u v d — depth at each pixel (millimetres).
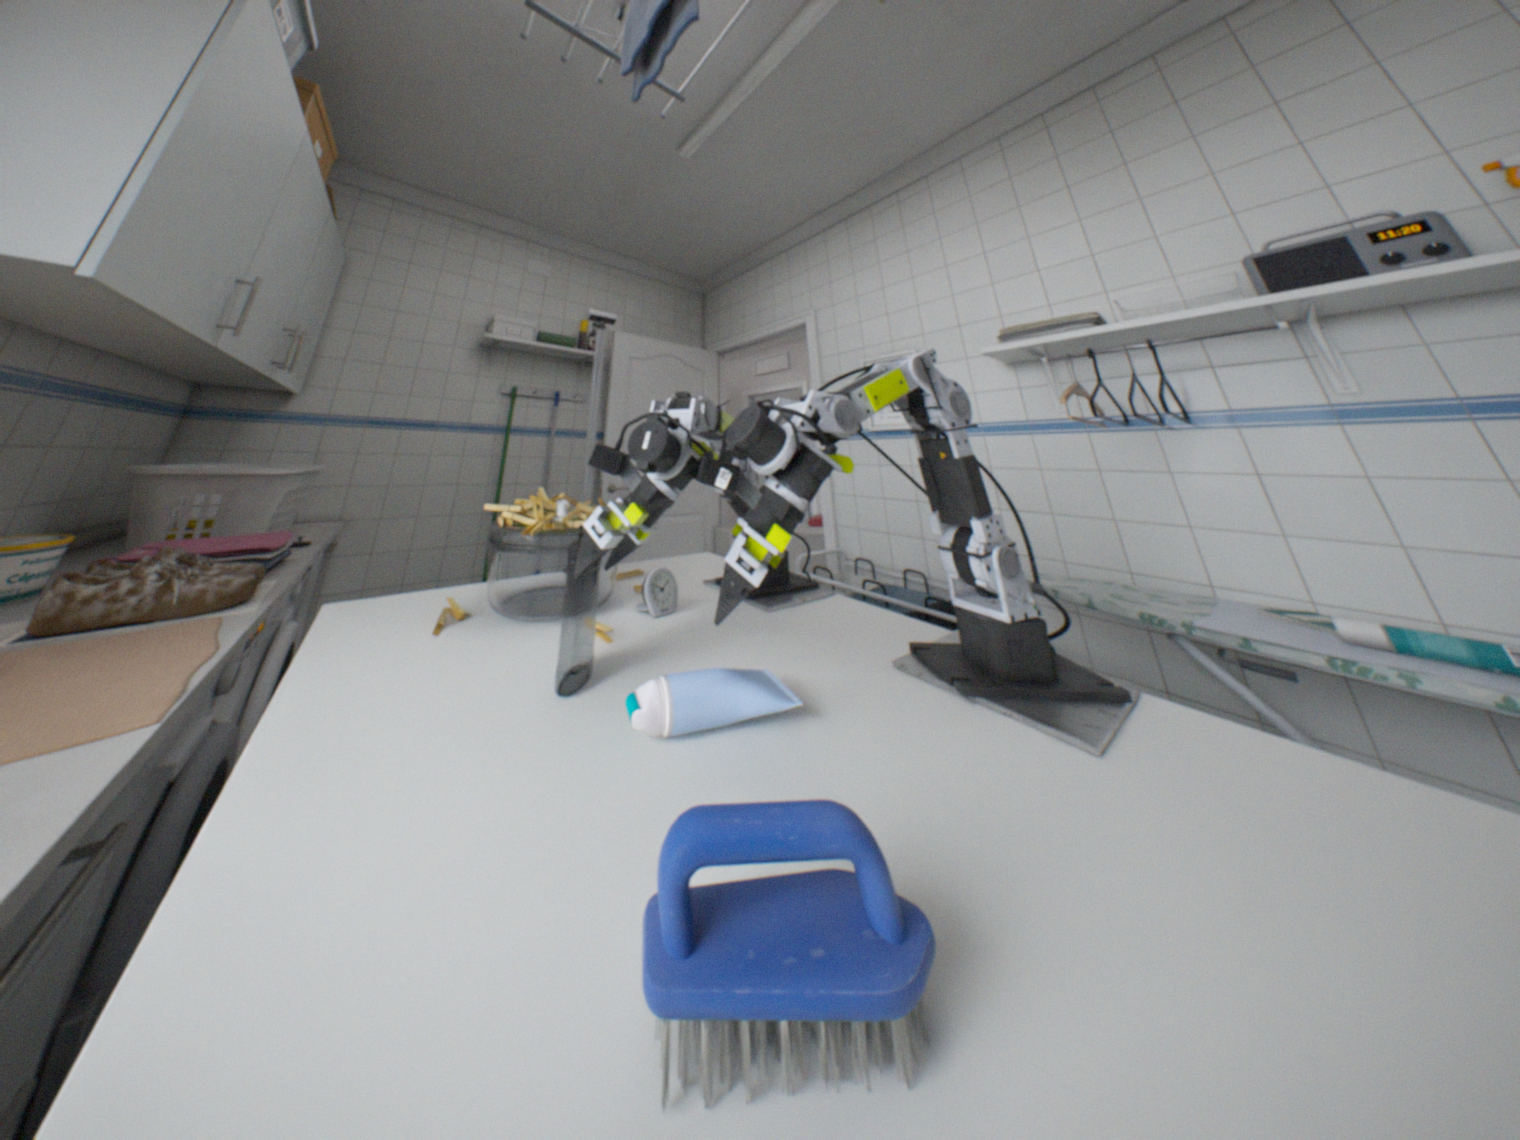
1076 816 328
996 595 554
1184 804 343
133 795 519
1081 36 1385
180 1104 174
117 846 525
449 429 2095
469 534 2029
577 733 414
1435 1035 204
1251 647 772
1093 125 1459
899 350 1896
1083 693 479
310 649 576
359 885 264
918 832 311
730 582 402
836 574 1809
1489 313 847
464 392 2181
